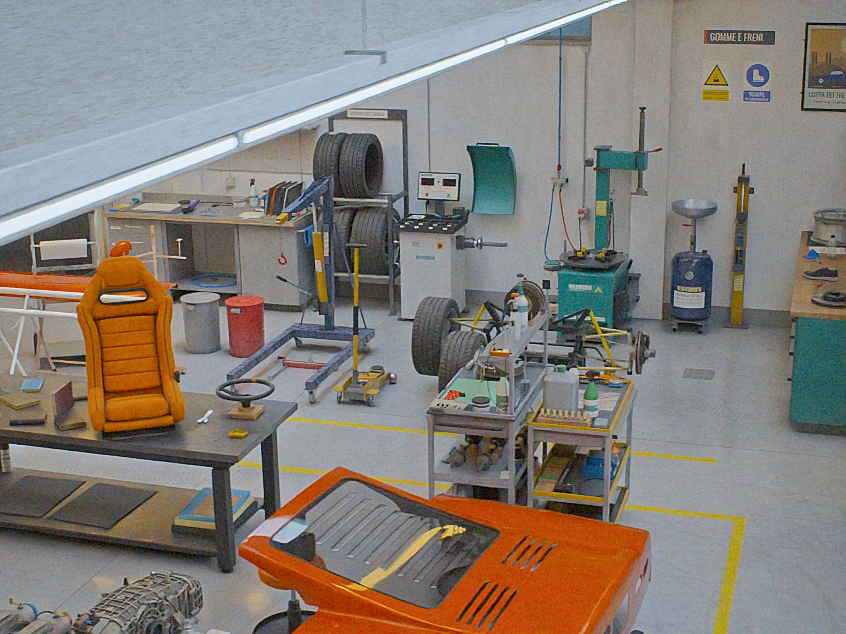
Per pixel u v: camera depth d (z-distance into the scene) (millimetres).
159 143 1551
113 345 7717
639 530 6730
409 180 12474
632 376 10586
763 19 11110
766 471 8723
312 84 1992
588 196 12001
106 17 2579
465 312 12365
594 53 11619
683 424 9563
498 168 12130
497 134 12092
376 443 9317
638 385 10380
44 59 2387
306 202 10489
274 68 3373
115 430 7338
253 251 12384
